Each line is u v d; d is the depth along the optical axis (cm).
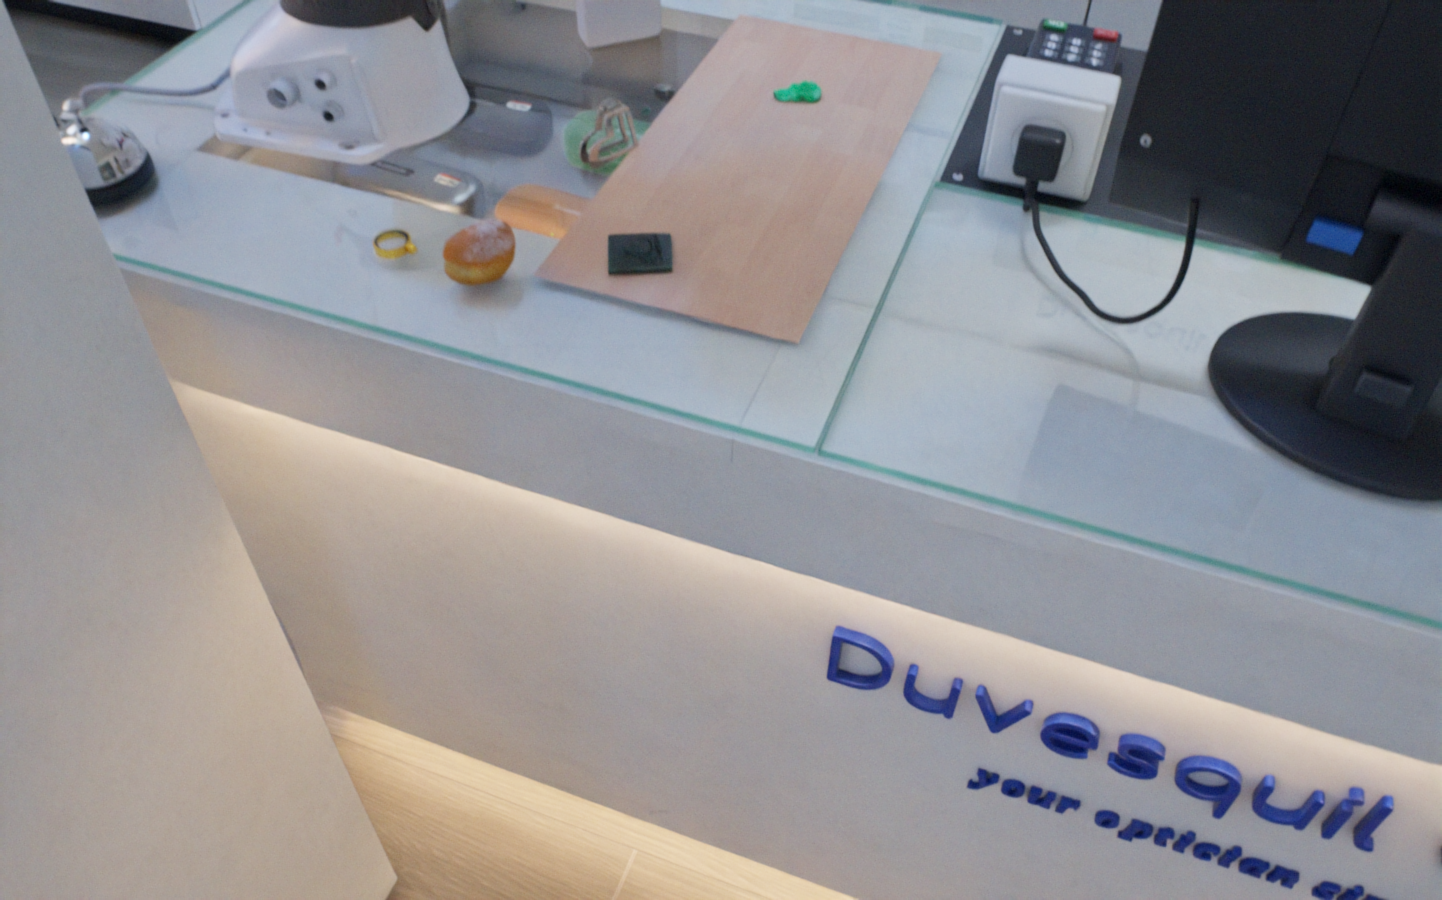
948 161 101.0
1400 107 64.0
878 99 107.1
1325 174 70.8
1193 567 71.0
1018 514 73.7
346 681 149.8
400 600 129.0
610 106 97.2
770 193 96.2
